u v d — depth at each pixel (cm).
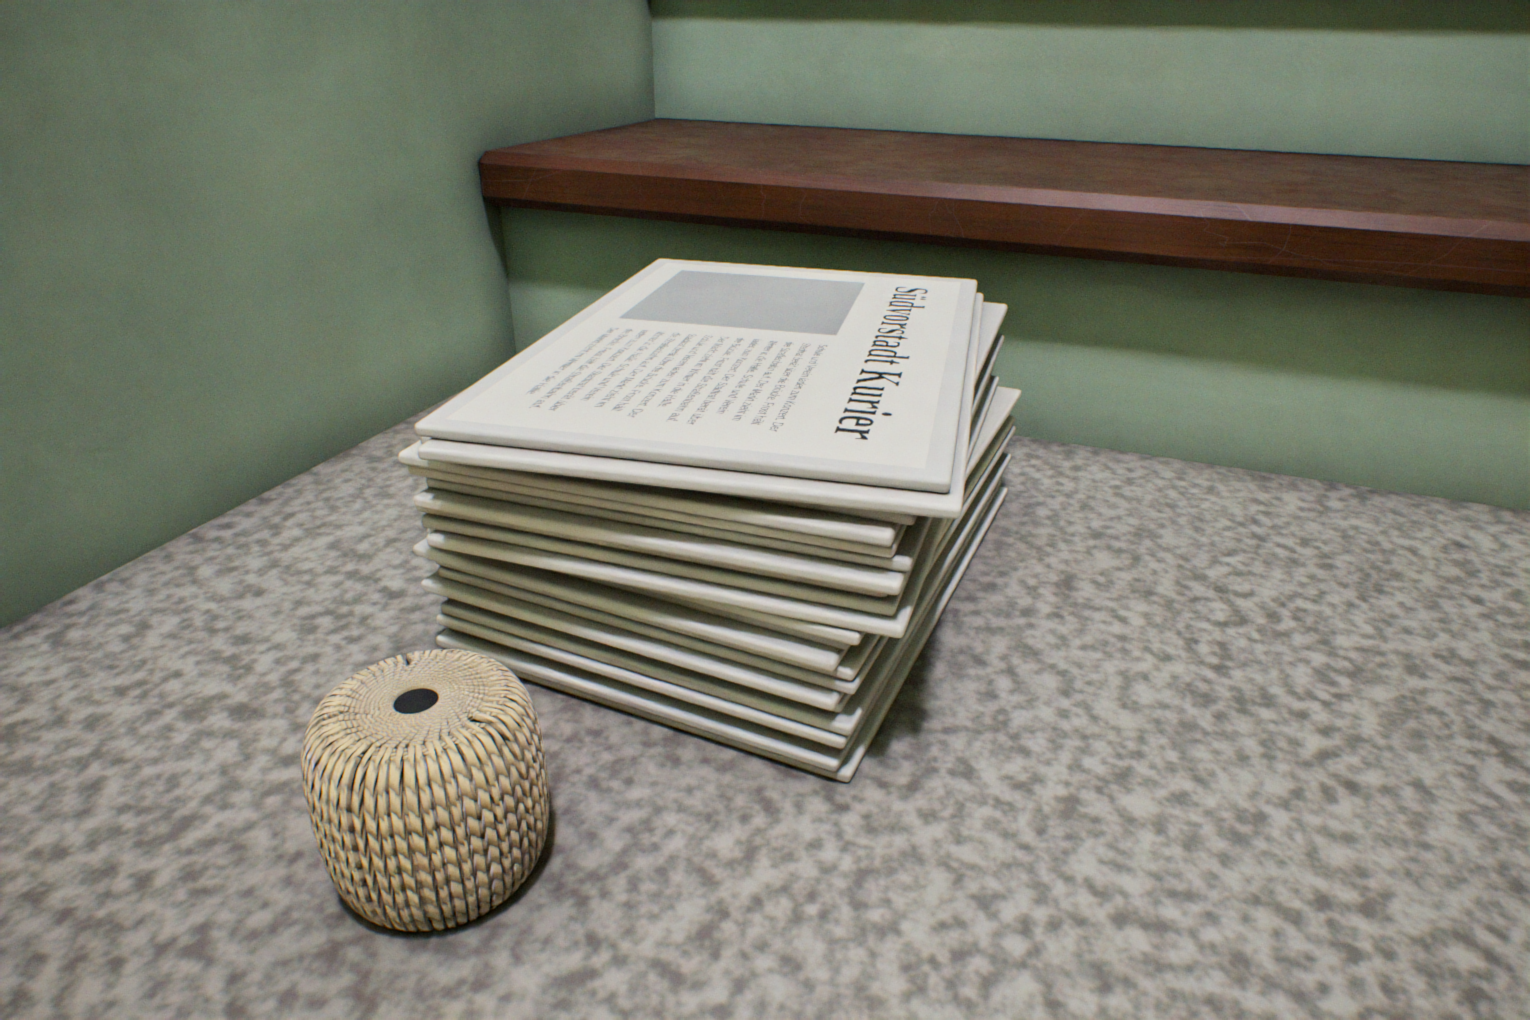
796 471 33.5
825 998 29.8
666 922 32.2
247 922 31.9
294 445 61.8
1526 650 47.1
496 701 31.2
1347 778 38.9
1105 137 85.0
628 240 74.6
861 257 68.8
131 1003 29.3
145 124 49.0
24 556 47.1
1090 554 54.9
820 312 50.3
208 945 31.1
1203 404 64.9
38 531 47.6
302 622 47.5
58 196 45.7
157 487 53.2
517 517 37.5
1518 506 60.8
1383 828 36.5
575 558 38.1
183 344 53.2
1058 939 31.8
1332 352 60.8
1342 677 44.9
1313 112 79.0
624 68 91.4
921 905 33.0
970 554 53.6
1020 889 33.6
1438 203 58.3
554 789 37.6
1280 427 63.8
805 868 34.3
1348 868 34.7
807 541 34.2
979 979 30.5
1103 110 84.2
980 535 55.6
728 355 43.7
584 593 39.3
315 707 41.8
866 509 32.8
